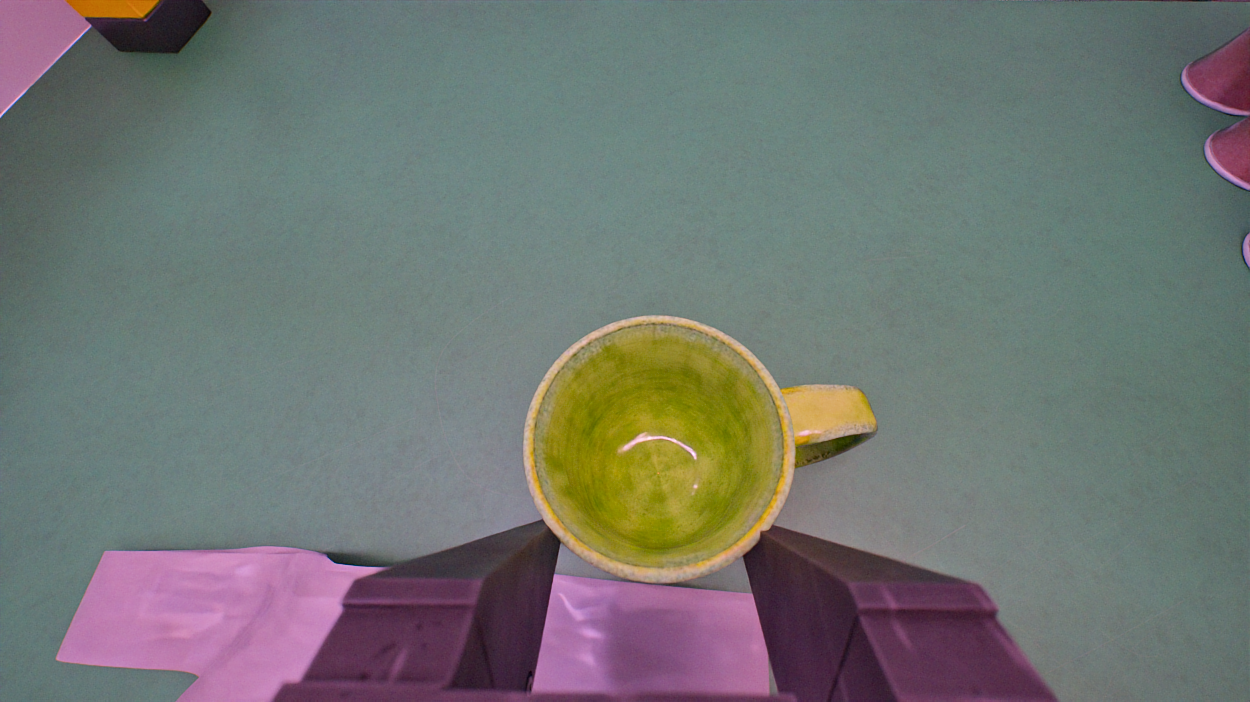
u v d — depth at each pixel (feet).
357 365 0.952
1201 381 0.820
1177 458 0.770
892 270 0.958
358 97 1.315
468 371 0.929
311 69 1.386
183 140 1.290
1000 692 0.233
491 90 1.287
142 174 1.243
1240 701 0.636
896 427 0.823
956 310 0.910
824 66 1.233
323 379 0.944
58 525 0.855
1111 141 1.059
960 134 1.100
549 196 1.109
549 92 1.267
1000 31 1.243
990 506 0.759
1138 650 0.667
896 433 0.819
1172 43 1.178
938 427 0.818
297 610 0.646
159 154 1.272
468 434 0.873
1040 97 1.132
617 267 1.009
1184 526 0.728
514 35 1.386
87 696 0.735
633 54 1.310
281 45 1.449
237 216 1.153
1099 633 0.678
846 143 1.113
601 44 1.339
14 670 0.758
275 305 1.030
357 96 1.317
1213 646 0.663
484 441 0.865
